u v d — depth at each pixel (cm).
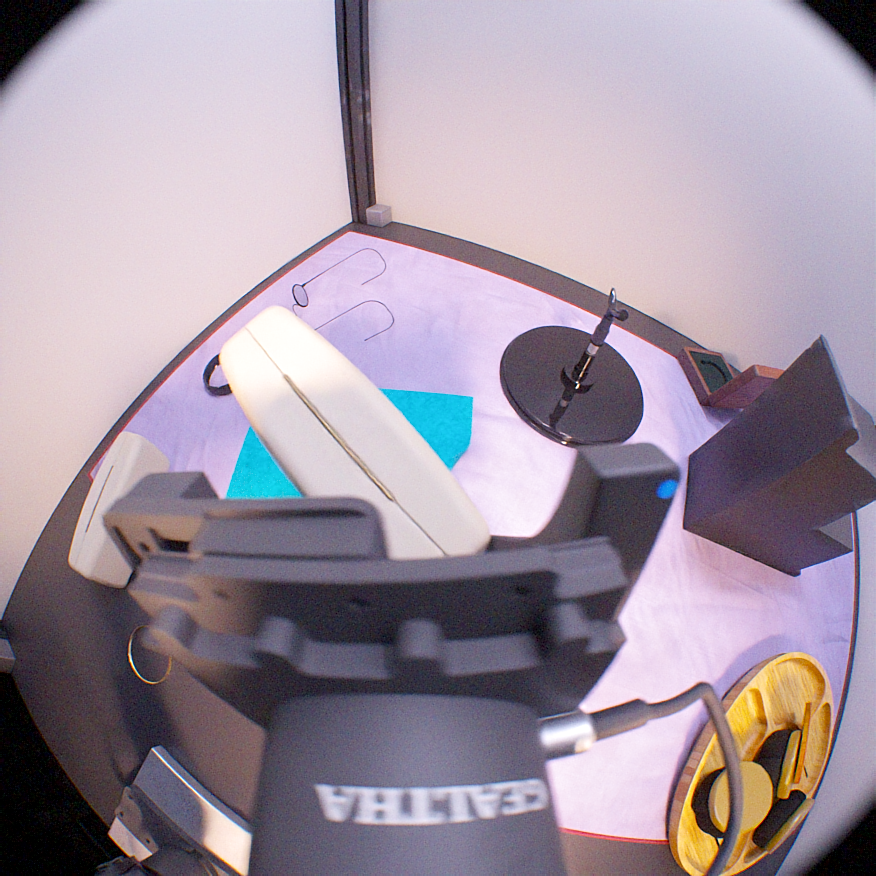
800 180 19.5
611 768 19.9
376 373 40.9
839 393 14.0
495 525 32.3
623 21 16.8
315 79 32.6
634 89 24.5
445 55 30.4
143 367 37.2
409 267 52.9
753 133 19.6
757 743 16.7
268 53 23.4
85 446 31.5
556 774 20.1
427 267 53.1
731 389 35.0
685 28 13.4
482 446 36.6
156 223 28.4
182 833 11.3
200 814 13.5
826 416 15.2
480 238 57.1
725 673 23.6
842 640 22.2
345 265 53.0
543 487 34.5
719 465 29.3
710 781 15.0
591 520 5.9
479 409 39.0
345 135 45.3
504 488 34.3
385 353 42.7
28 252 14.5
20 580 21.6
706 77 17.6
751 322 39.6
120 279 27.9
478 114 37.6
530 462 35.9
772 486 20.4
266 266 50.0
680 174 30.7
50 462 26.2
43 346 21.1
